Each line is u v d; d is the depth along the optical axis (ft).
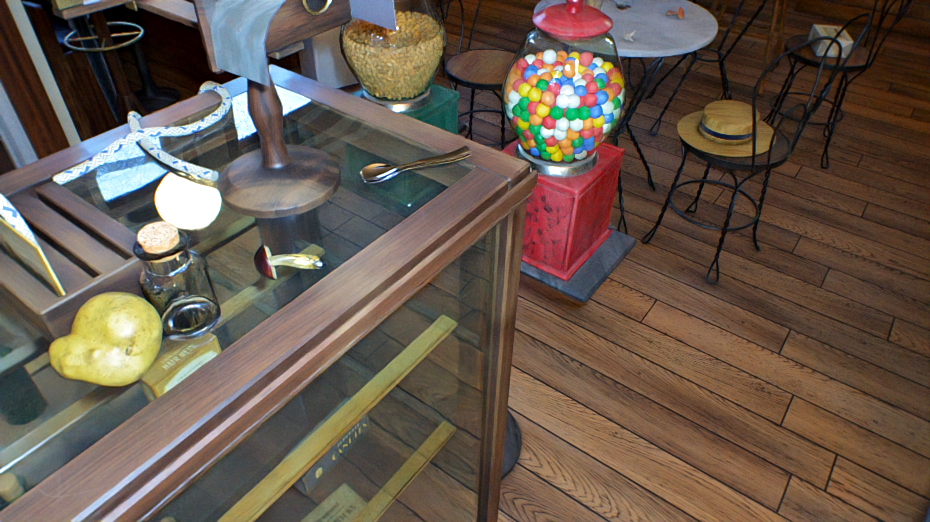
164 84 11.032
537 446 5.594
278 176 2.314
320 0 1.991
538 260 3.512
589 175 3.204
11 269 1.814
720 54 9.646
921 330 6.748
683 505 5.189
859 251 7.760
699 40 6.447
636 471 5.420
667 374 6.239
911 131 10.117
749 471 5.436
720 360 6.387
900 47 12.812
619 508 5.161
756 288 7.219
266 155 2.314
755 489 5.307
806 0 14.132
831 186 8.860
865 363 6.384
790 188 8.807
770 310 6.948
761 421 5.831
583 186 3.128
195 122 2.717
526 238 3.470
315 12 1.992
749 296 7.115
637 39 6.444
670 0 7.383
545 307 6.934
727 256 7.650
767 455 5.558
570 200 3.142
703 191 8.718
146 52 11.712
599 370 6.266
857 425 5.812
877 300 7.095
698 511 5.151
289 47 1.977
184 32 10.582
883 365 6.368
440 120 3.858
